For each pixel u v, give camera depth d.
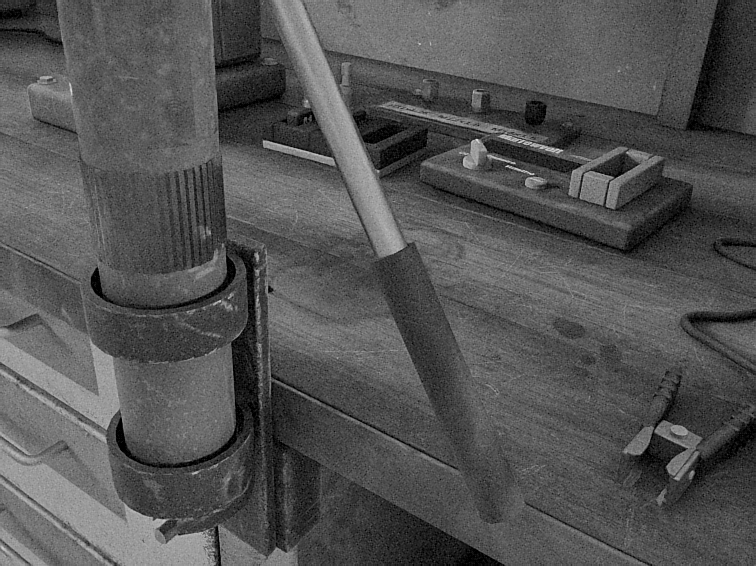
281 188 0.661
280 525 0.462
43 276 0.525
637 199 0.602
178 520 0.376
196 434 0.365
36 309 0.619
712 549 0.321
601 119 0.894
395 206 0.636
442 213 0.627
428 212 0.628
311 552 0.721
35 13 1.345
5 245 0.545
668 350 0.457
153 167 0.296
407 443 0.374
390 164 0.701
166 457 0.367
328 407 0.396
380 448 0.382
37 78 0.953
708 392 0.421
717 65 0.865
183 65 0.284
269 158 0.728
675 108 0.861
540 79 0.995
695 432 0.389
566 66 0.968
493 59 1.024
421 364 0.263
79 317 0.516
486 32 1.015
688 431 0.364
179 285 0.324
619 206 0.581
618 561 0.319
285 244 0.563
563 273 0.541
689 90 0.845
